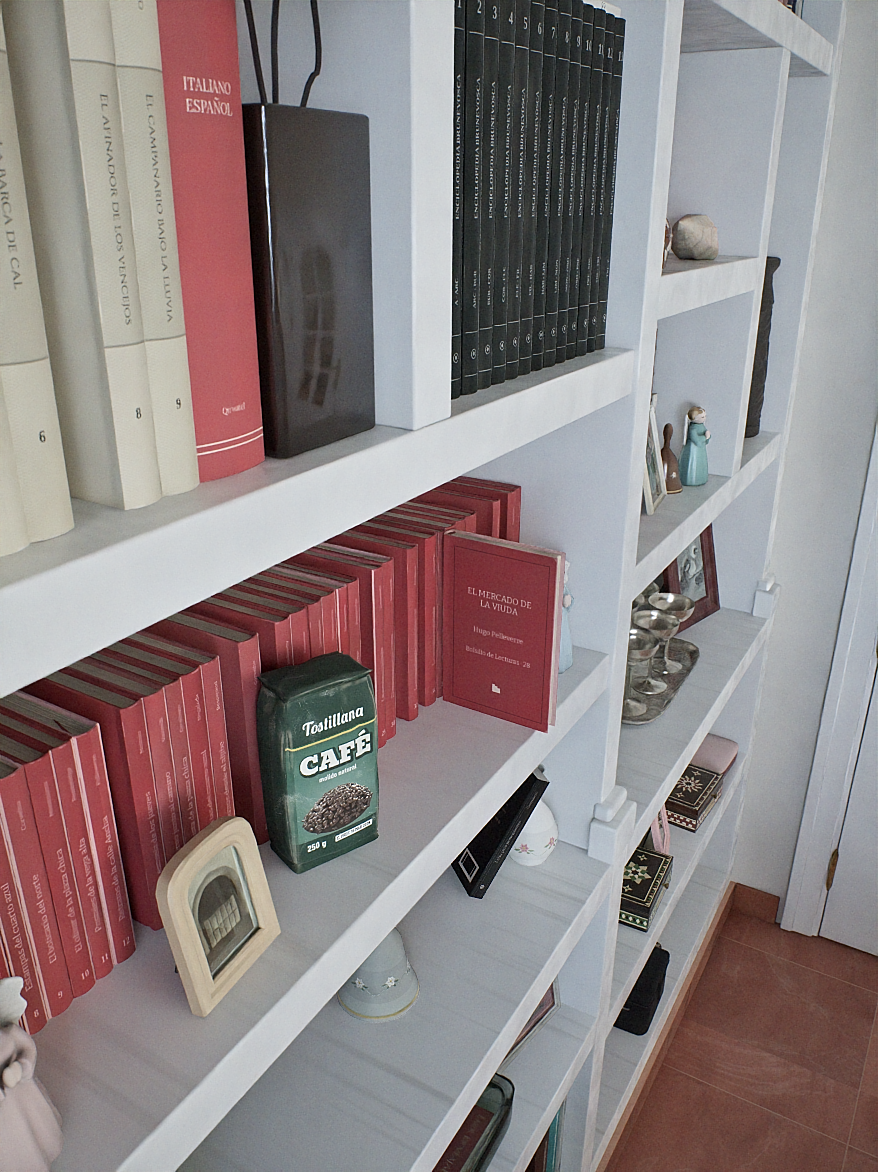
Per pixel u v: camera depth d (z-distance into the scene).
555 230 0.794
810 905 2.067
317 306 0.537
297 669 0.695
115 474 0.451
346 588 0.786
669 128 0.884
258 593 0.769
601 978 1.253
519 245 0.743
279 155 0.485
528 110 0.718
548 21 0.713
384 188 0.562
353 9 0.533
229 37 0.448
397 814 0.796
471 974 0.999
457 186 0.647
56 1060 0.563
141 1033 0.583
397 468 0.599
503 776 0.867
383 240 0.574
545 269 0.793
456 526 0.940
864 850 1.963
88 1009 0.600
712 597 1.861
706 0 0.937
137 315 0.435
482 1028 0.933
